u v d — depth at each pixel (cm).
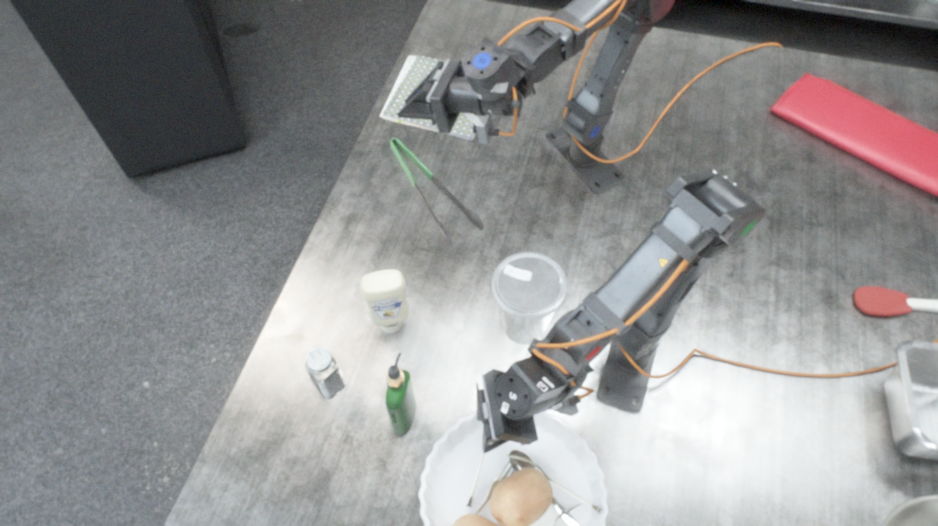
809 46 286.6
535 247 128.9
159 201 248.1
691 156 140.6
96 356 213.9
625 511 102.0
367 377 115.0
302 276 126.5
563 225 131.6
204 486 105.5
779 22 295.6
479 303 122.4
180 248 236.2
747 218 82.2
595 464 102.0
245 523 102.3
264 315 220.6
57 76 287.1
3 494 190.7
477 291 123.8
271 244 236.3
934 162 133.7
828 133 140.1
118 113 227.2
